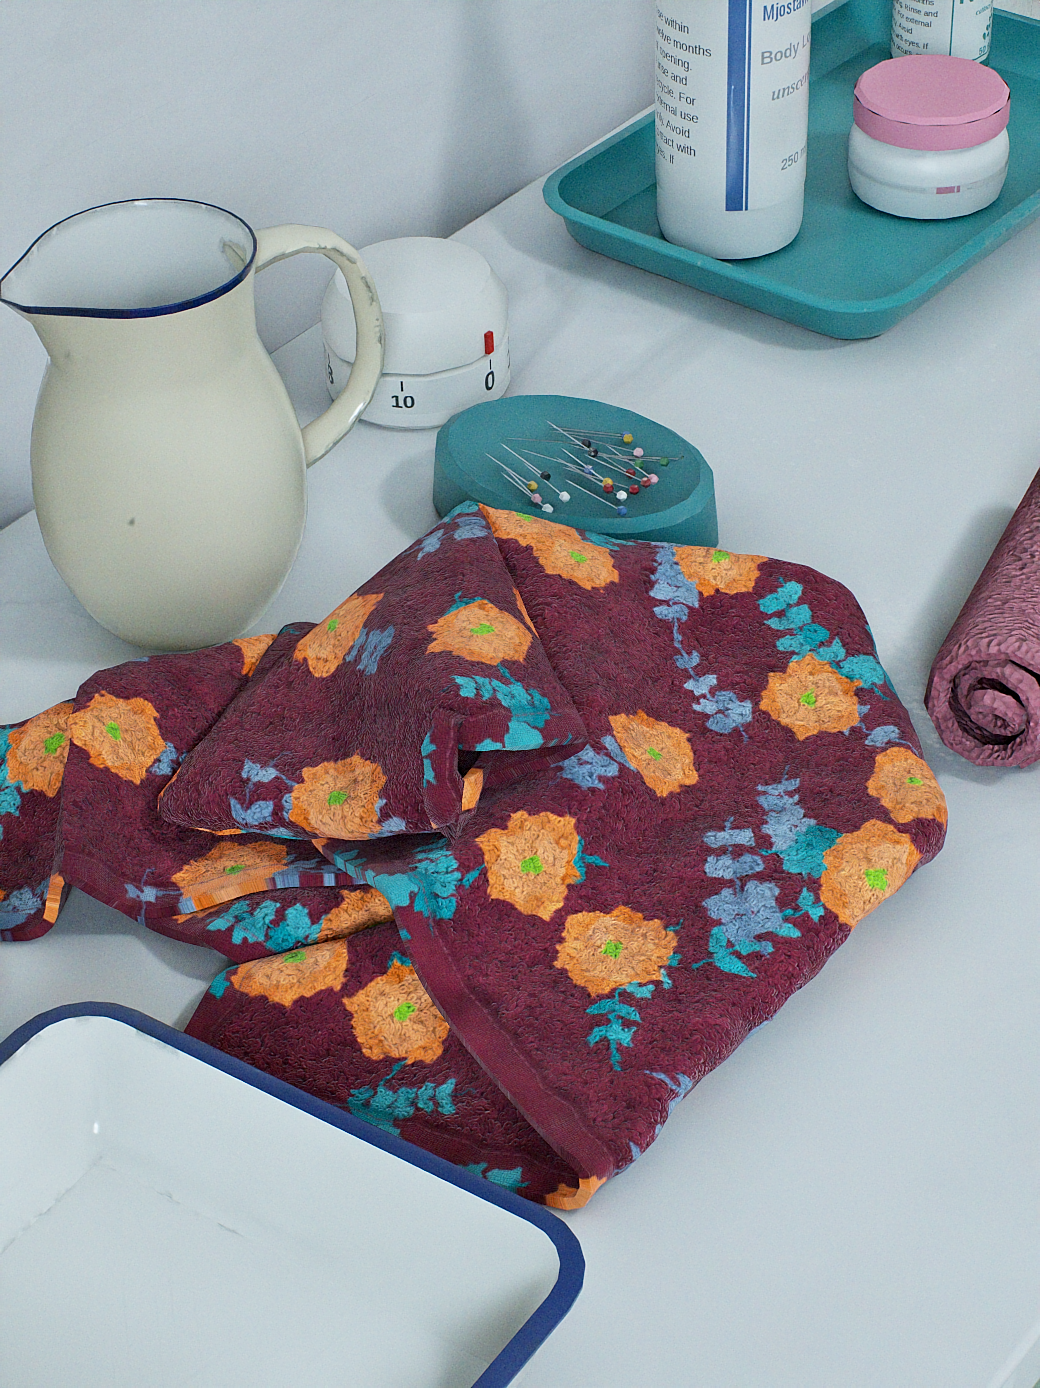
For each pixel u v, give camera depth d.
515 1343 0.641
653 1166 0.736
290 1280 0.705
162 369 0.852
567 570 0.857
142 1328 0.694
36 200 0.963
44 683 0.909
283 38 1.038
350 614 0.845
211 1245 0.715
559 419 0.983
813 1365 0.684
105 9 0.958
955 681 0.857
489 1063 0.747
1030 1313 0.694
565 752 0.799
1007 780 0.856
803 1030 0.774
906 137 1.102
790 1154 0.738
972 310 1.076
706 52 1.048
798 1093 0.755
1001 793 0.851
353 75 1.080
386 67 1.094
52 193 0.969
